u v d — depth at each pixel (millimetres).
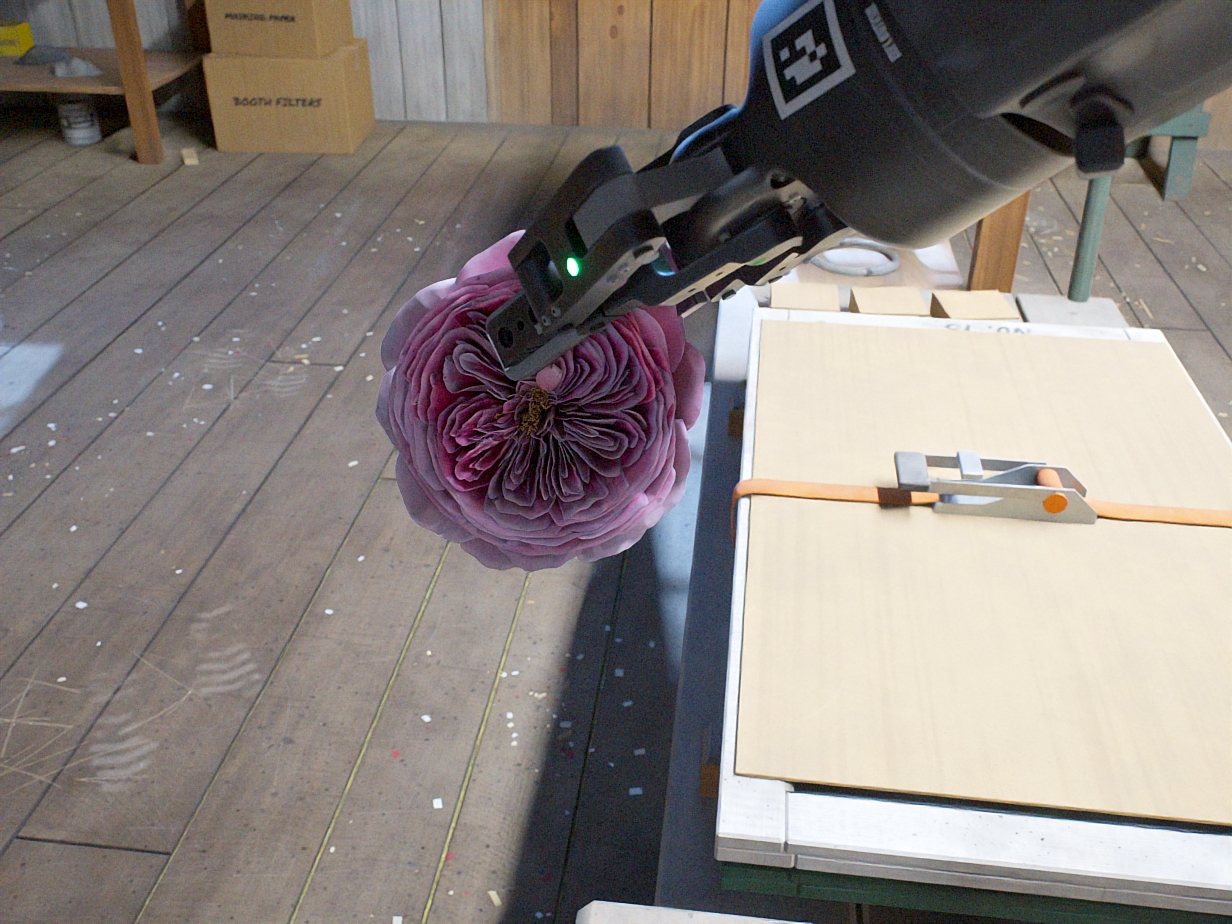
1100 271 2834
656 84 3795
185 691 1568
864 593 1033
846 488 1173
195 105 4024
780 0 273
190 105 4026
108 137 3787
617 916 367
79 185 3373
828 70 257
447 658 1626
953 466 1165
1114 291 2729
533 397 387
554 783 1432
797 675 942
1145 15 198
